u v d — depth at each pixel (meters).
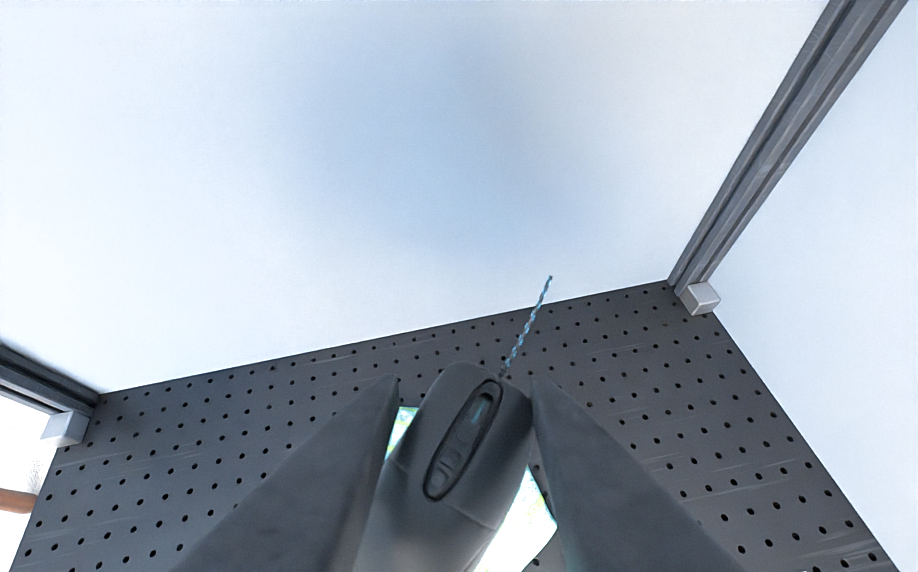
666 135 0.349
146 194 0.302
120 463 0.447
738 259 0.446
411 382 0.478
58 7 0.210
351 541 0.082
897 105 0.279
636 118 0.330
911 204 0.282
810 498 0.376
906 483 0.321
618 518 0.076
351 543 0.082
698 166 0.385
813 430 0.395
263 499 0.082
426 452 0.113
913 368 0.301
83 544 0.401
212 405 0.480
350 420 0.108
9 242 0.312
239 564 0.068
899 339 0.306
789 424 0.417
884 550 0.349
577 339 0.494
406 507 0.106
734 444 0.409
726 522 0.370
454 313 0.506
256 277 0.391
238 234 0.347
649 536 0.072
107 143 0.268
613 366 0.470
